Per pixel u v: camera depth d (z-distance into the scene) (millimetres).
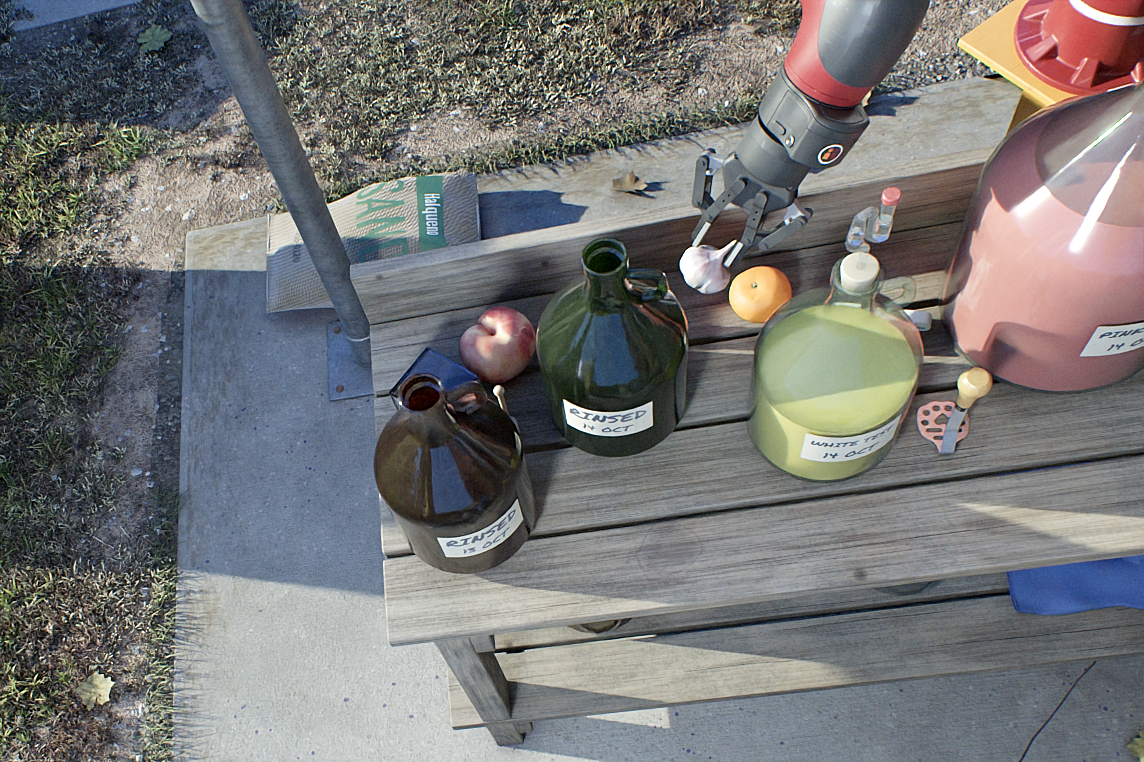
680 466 1302
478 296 1442
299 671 1947
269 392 2202
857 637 1598
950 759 1661
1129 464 1190
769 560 1234
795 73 1047
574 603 1263
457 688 1698
